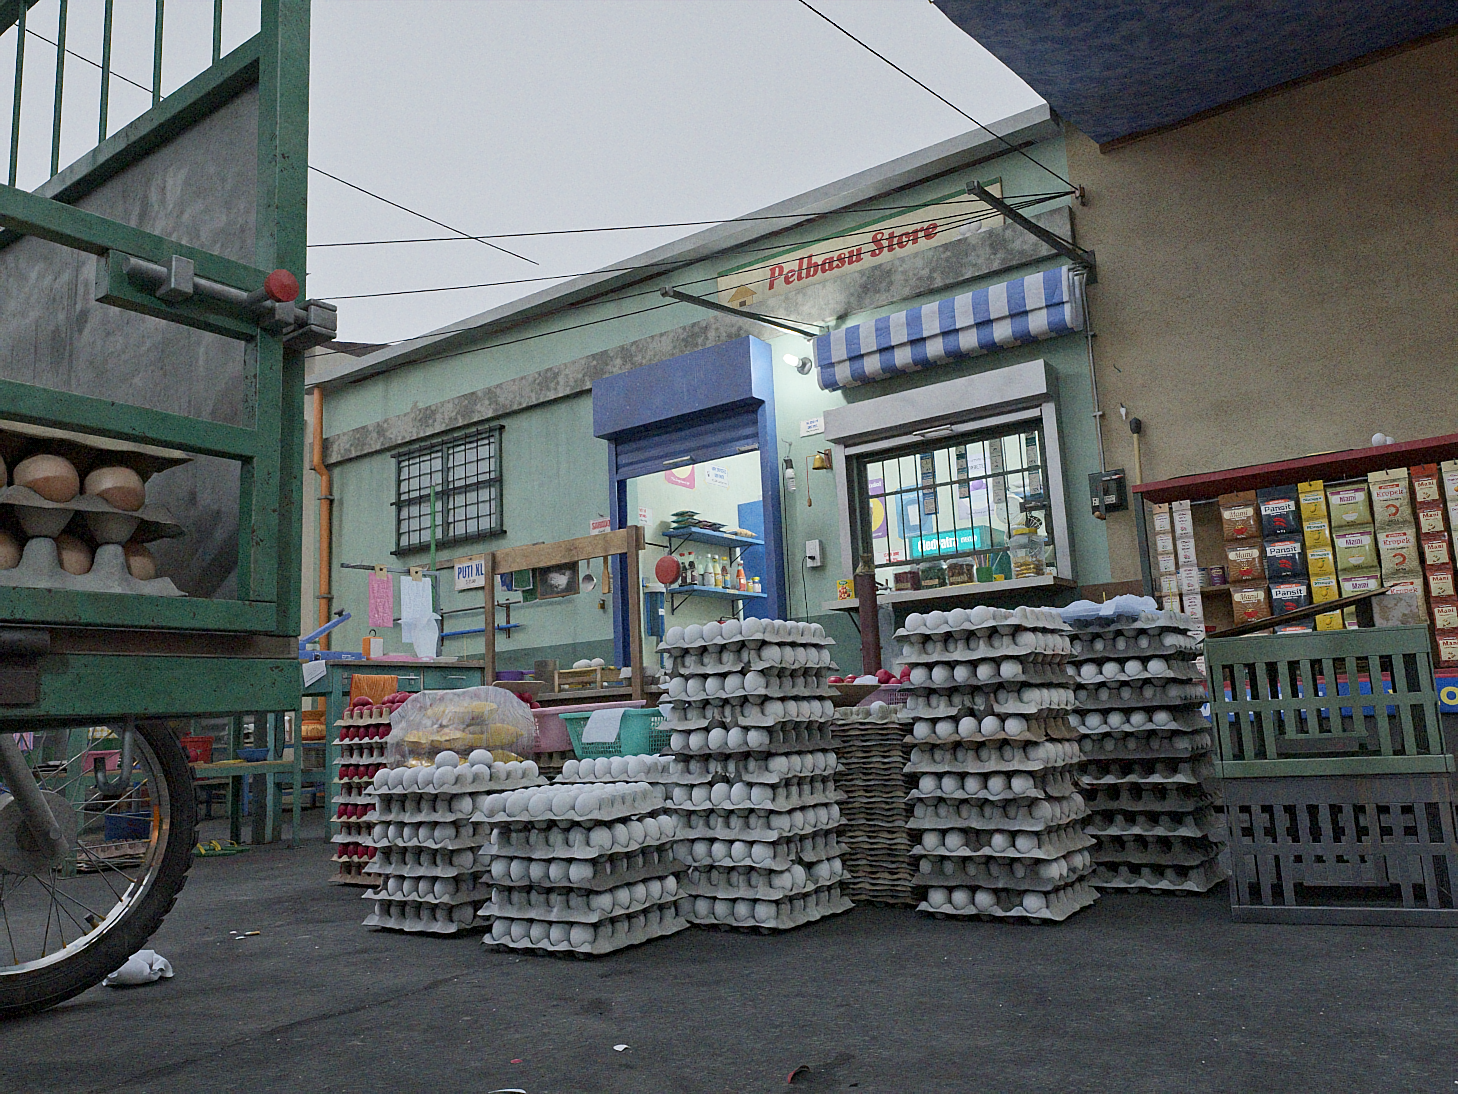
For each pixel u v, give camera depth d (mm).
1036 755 2077
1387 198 4079
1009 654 2090
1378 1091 1100
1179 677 2299
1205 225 4452
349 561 7560
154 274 757
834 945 1942
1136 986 1557
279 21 917
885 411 5030
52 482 779
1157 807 2304
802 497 5449
